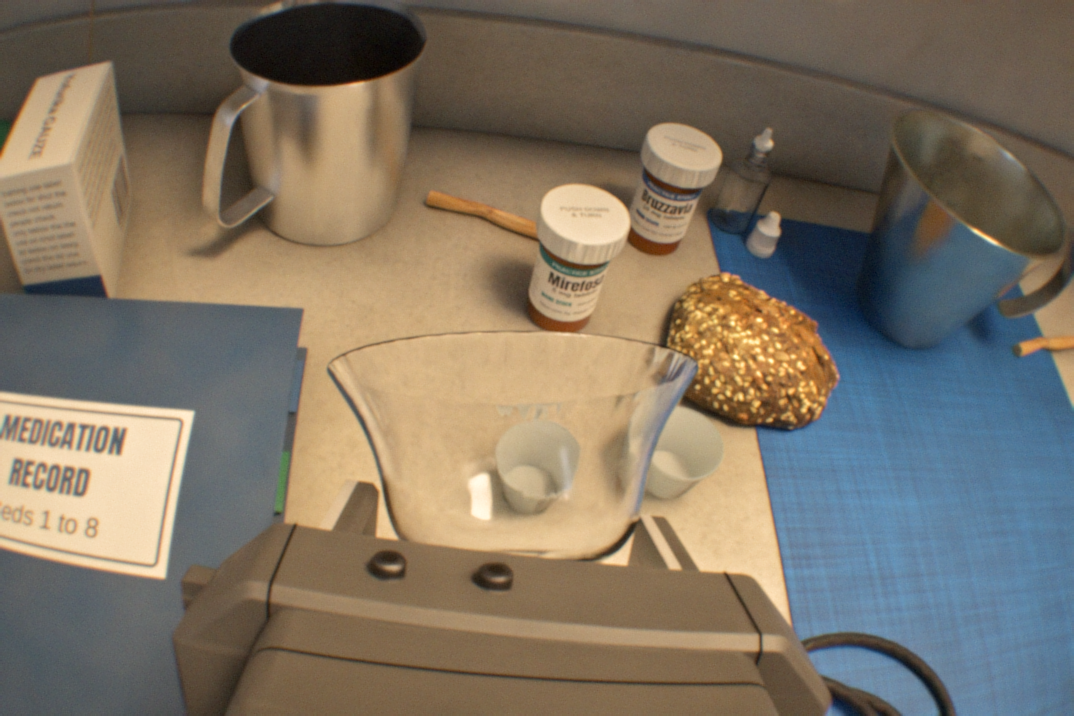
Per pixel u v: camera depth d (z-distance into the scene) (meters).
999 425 0.505
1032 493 0.470
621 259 0.536
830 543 0.421
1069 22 0.506
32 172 0.332
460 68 0.551
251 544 0.135
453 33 0.527
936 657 0.382
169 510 0.325
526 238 0.532
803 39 0.556
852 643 0.377
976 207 0.527
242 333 0.395
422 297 0.483
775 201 0.615
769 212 0.604
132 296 0.441
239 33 0.422
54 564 0.292
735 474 0.442
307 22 0.468
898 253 0.479
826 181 0.644
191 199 0.501
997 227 0.515
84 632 0.277
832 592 0.401
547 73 0.558
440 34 0.527
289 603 0.116
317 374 0.433
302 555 0.128
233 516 0.331
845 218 0.621
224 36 0.508
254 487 0.343
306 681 0.099
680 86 0.569
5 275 0.428
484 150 0.586
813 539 0.421
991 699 0.366
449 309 0.480
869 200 0.647
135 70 0.518
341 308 0.466
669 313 0.512
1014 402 0.523
